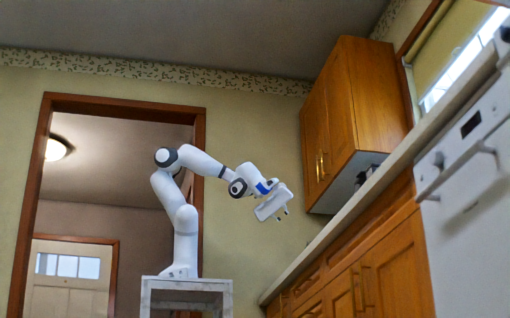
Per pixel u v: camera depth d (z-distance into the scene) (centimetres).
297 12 324.0
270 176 340.9
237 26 333.8
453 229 129.5
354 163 279.2
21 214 290.7
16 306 267.7
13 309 266.5
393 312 157.8
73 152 463.7
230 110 356.5
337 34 341.9
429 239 140.2
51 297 504.1
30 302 496.2
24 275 280.2
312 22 331.9
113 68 350.3
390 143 272.9
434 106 137.6
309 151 337.9
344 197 315.1
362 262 183.2
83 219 547.3
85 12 317.1
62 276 515.7
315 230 331.0
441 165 137.1
